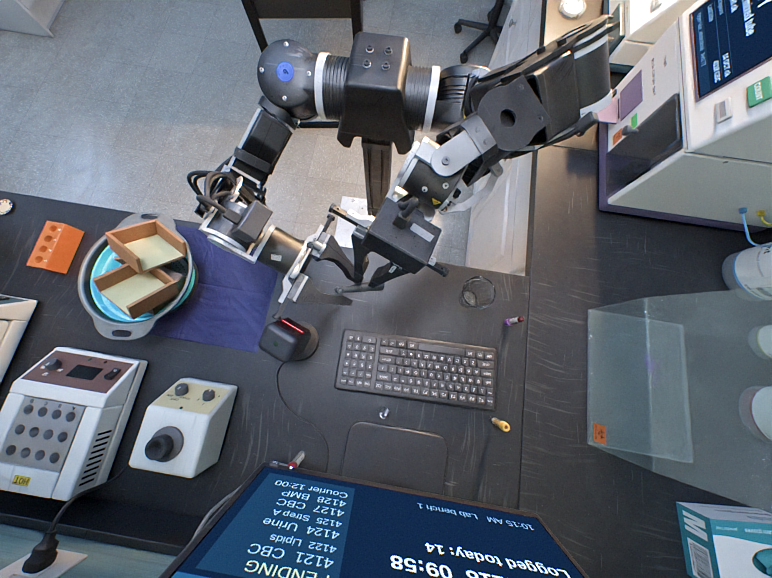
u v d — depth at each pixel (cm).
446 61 202.5
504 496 63.2
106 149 184.7
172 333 70.5
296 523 38.7
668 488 63.8
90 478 58.7
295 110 53.0
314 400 67.3
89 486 58.8
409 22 210.1
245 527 36.6
